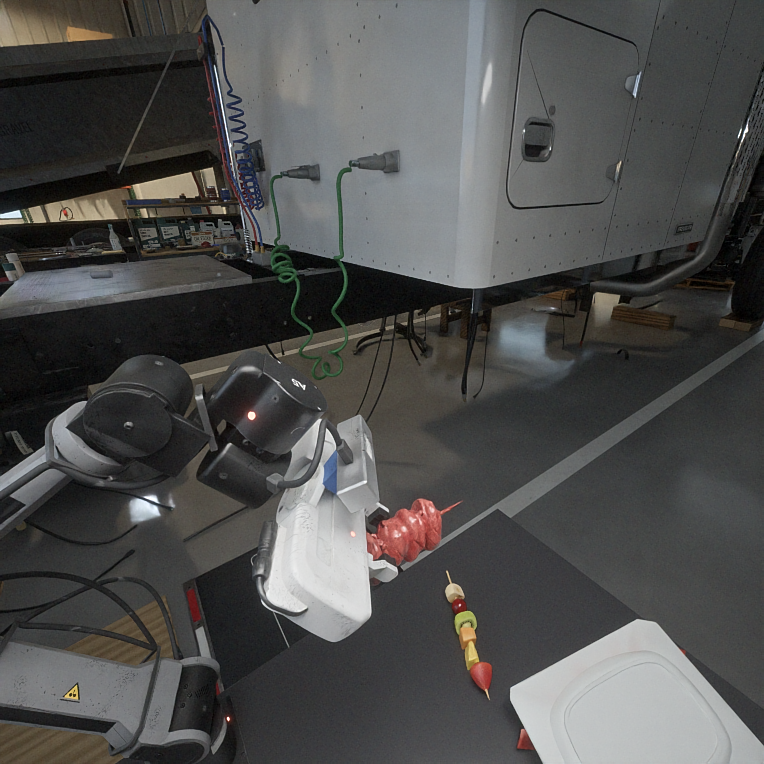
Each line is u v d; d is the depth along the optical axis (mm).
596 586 682
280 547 268
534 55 993
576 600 660
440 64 1045
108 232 5995
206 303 1460
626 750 455
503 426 2493
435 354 3643
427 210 1243
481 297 1246
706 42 1437
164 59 5632
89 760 1043
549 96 1074
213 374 3368
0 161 5134
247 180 2165
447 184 1143
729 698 528
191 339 1475
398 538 359
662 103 1414
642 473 2046
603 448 2252
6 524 259
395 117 1245
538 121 1079
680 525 1725
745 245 5710
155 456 260
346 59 1366
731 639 1286
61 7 9056
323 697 542
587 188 1329
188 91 5996
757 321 4003
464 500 1902
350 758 483
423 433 2446
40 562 1641
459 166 1089
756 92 1906
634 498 1883
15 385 1208
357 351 3684
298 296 1609
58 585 1540
